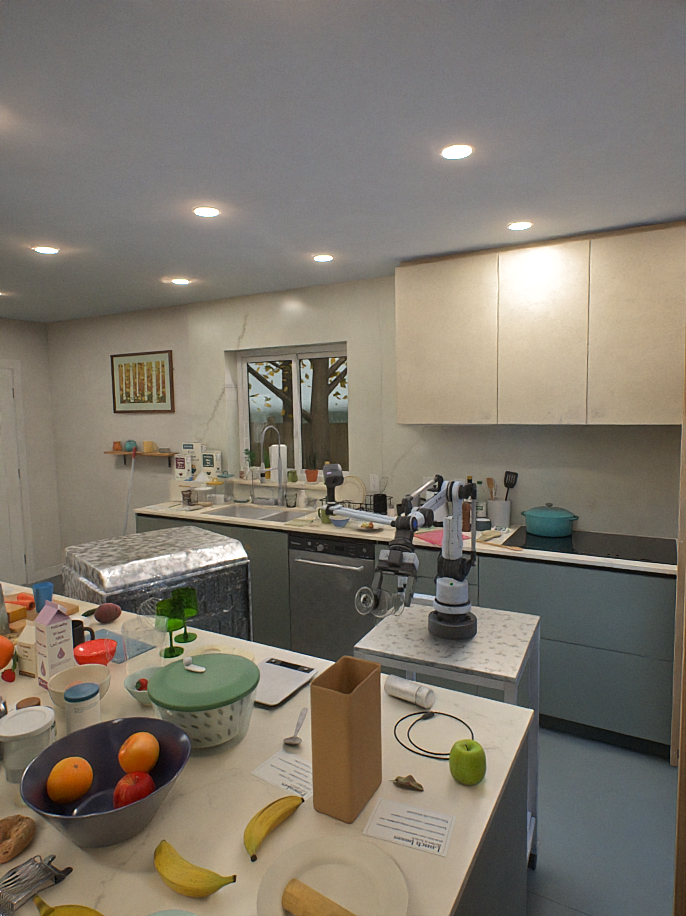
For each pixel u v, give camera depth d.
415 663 1.680
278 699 1.444
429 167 2.000
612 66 1.407
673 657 2.551
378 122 1.668
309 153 1.868
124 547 2.887
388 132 1.732
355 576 3.332
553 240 2.945
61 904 0.885
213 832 1.028
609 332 2.801
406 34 1.268
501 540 3.086
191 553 2.789
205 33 1.251
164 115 1.603
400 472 3.816
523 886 1.409
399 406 3.388
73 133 1.699
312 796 1.116
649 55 1.365
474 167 2.007
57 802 1.023
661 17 1.228
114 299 4.380
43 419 5.553
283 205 2.357
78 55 1.321
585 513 3.267
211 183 2.106
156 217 2.477
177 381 4.762
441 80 1.454
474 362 3.143
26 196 2.200
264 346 4.275
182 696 1.224
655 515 3.092
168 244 2.900
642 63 1.397
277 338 4.211
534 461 3.381
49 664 1.536
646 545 2.910
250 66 1.378
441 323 3.216
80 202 2.276
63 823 0.922
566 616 2.764
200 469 4.552
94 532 5.473
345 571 3.362
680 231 2.620
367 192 2.229
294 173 2.029
